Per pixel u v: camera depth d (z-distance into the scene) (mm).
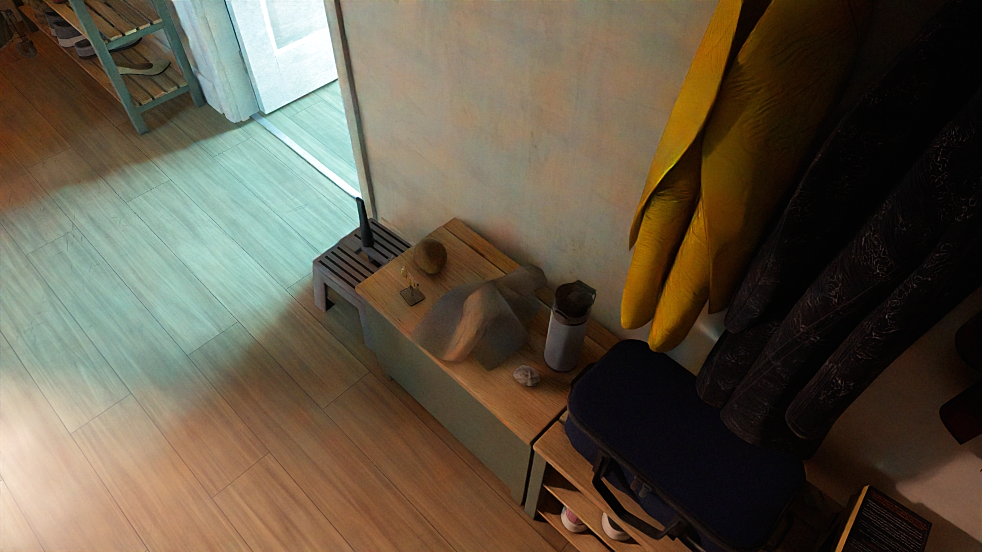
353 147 1974
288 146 2587
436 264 1572
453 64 1404
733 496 1107
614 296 1469
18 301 2079
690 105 850
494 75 1327
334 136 2632
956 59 628
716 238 961
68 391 1882
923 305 752
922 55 625
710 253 979
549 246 1542
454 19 1316
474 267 1633
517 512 1691
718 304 1089
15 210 2331
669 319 1112
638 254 1101
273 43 2530
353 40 1645
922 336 965
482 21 1259
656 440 1171
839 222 793
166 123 2659
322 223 2326
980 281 816
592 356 1475
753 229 940
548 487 1477
